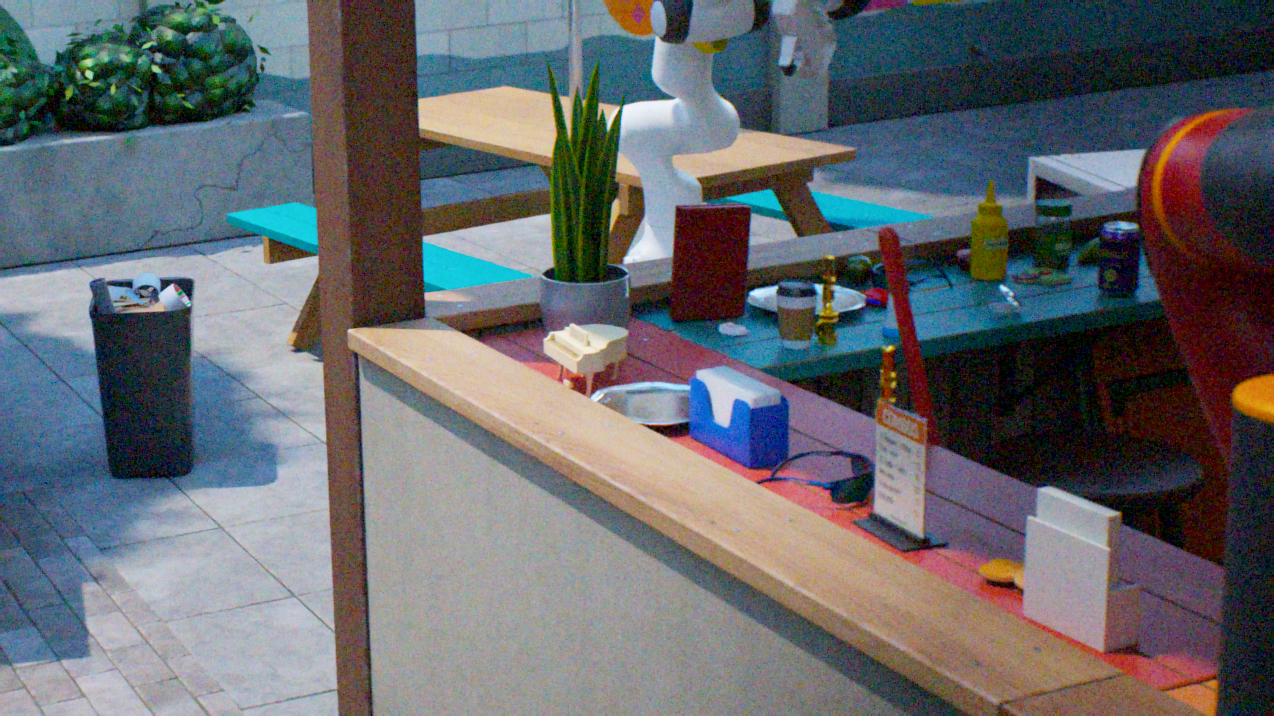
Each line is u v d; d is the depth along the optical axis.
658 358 3.350
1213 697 2.085
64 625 4.787
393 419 3.365
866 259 3.688
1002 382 3.938
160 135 8.420
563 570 2.866
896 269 2.808
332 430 3.603
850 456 2.752
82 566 5.148
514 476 2.972
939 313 3.508
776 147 6.001
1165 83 10.907
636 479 2.662
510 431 2.921
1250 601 1.198
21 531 5.410
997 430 3.968
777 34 10.001
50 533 5.375
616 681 2.762
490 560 3.085
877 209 6.451
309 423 6.141
